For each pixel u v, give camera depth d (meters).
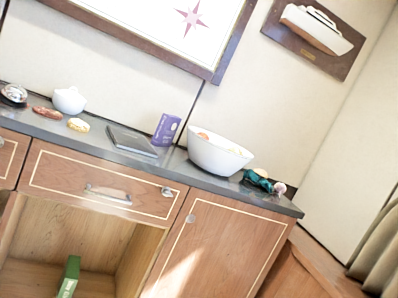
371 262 1.099
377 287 1.042
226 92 1.299
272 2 1.233
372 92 1.373
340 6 1.332
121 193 0.918
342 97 1.495
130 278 1.194
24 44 1.018
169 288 1.092
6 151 0.782
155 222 0.986
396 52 1.329
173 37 1.142
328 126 1.525
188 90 1.245
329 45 1.333
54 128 0.824
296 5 1.251
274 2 1.220
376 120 1.306
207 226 1.055
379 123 1.287
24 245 1.242
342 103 1.506
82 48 1.076
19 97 0.841
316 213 1.431
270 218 1.131
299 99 1.422
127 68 1.145
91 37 1.074
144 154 0.963
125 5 1.057
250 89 1.328
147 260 1.089
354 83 1.488
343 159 1.395
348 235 1.242
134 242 1.308
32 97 1.025
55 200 0.884
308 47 1.331
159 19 1.106
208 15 1.155
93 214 1.292
